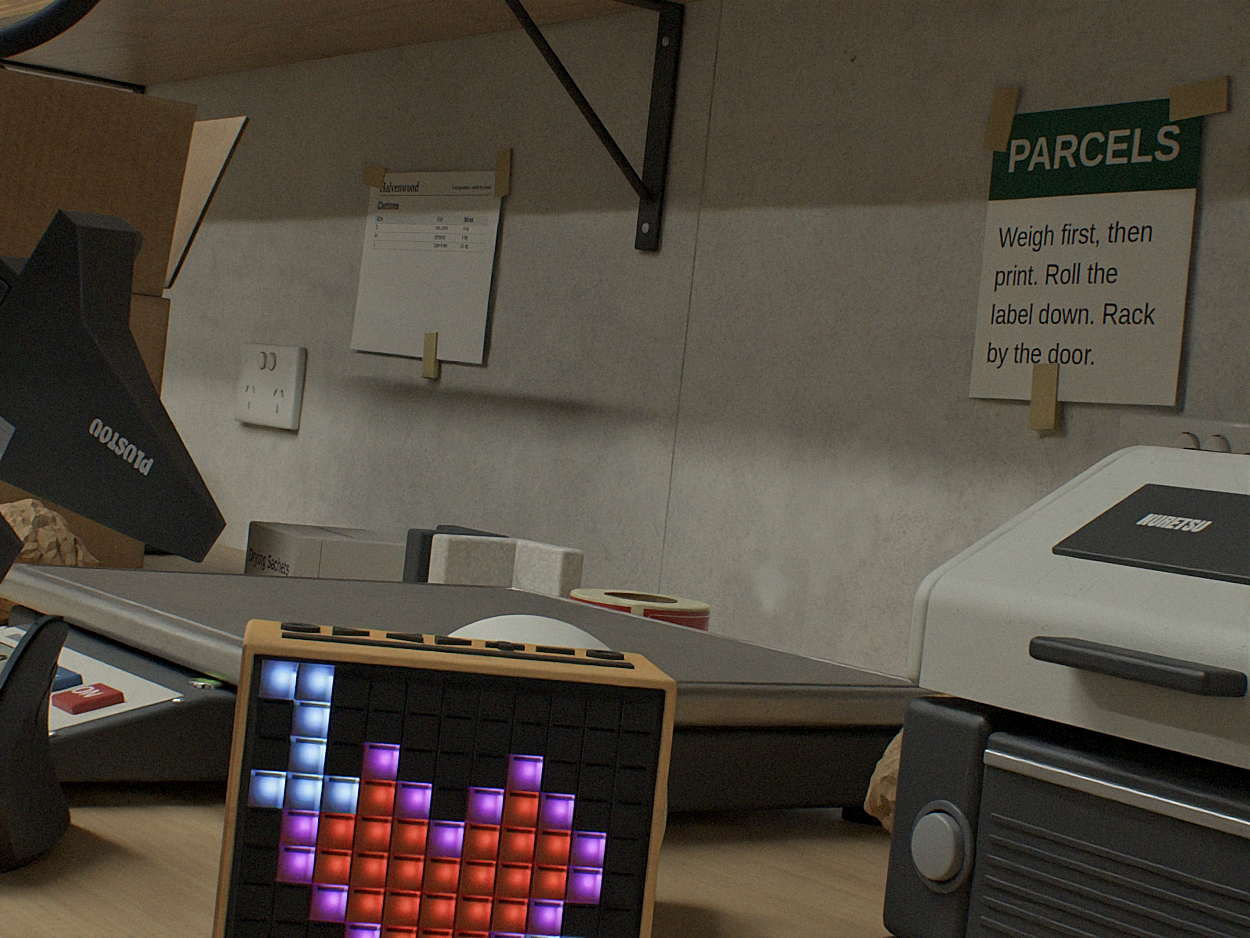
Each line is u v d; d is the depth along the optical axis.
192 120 1.403
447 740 0.486
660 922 0.685
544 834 0.490
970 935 0.581
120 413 0.454
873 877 0.791
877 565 1.290
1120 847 0.538
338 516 1.832
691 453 1.445
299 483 1.894
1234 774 0.529
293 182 1.948
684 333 1.461
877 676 0.929
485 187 1.675
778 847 0.829
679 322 1.467
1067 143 1.188
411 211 1.764
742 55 1.434
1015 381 1.204
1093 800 0.547
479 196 1.680
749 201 1.416
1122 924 0.534
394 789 0.486
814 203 1.363
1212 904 0.513
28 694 0.661
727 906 0.718
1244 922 0.503
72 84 1.355
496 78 1.682
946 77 1.275
